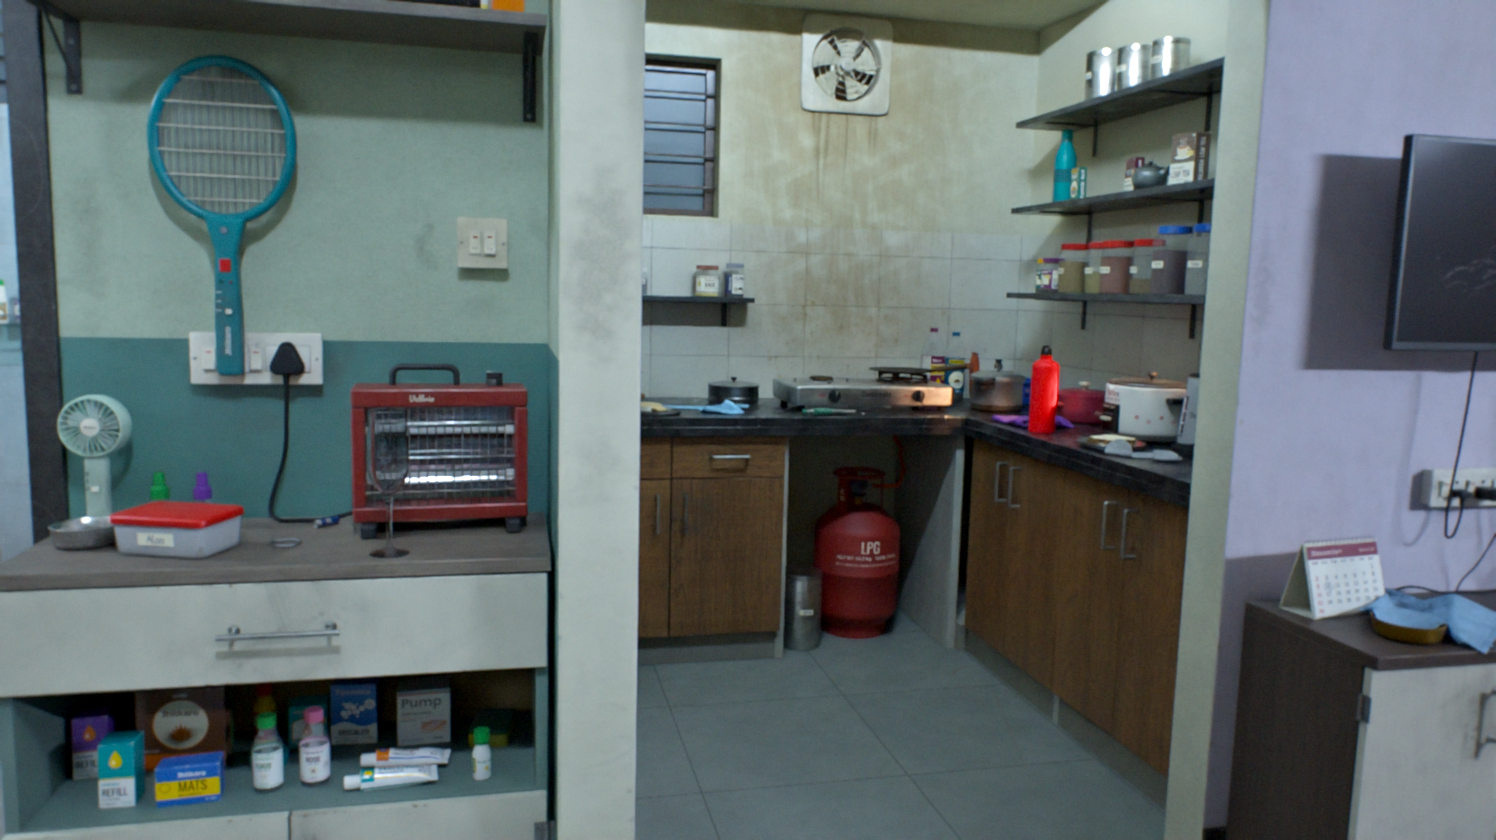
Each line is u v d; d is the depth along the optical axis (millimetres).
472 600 1539
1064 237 3950
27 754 1478
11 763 1440
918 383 3798
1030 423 3223
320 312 1757
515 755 1727
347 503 1805
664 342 3938
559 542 1477
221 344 1670
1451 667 1955
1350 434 2264
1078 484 2921
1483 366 2323
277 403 1759
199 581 1448
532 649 1569
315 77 1711
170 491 1738
